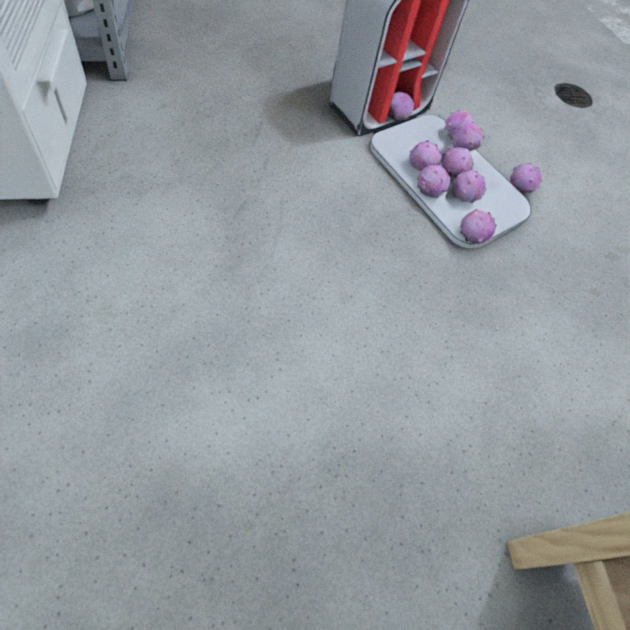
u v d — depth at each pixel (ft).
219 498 2.411
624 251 3.677
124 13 4.199
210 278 3.142
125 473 2.426
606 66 5.211
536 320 3.230
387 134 4.034
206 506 2.383
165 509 2.354
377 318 3.109
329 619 2.168
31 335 2.784
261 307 3.062
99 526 2.278
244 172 3.708
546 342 3.141
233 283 3.139
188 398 2.683
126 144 3.741
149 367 2.759
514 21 5.540
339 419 2.710
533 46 5.266
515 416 2.829
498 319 3.203
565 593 2.323
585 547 1.856
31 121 2.794
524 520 2.502
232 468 2.500
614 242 3.719
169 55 4.446
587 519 2.535
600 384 3.006
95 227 3.267
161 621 2.094
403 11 3.386
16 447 2.433
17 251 3.092
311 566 2.284
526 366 3.025
